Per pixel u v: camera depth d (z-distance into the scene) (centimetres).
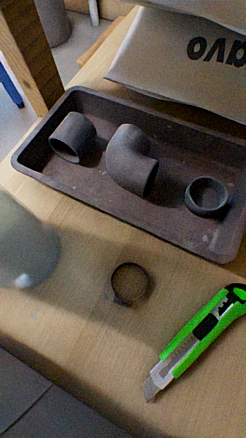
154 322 27.7
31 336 27.6
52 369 26.2
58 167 36.9
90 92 36.8
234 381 25.1
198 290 29.0
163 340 26.9
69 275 30.3
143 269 29.4
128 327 27.6
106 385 25.4
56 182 30.3
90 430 20.5
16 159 32.1
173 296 28.8
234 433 23.3
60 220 33.5
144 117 35.6
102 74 45.8
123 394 25.0
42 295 29.4
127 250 31.4
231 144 32.3
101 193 34.7
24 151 33.0
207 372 25.5
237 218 28.0
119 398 24.9
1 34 28.1
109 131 39.4
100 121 40.3
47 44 32.8
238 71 33.5
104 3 86.2
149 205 33.6
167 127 35.1
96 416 23.1
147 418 24.1
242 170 34.4
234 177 35.0
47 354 26.8
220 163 35.7
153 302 28.6
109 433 21.0
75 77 45.7
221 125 39.5
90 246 31.8
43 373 26.0
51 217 33.7
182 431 23.5
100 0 85.8
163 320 27.8
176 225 32.2
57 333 27.6
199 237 31.4
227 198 33.6
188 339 26.0
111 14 88.7
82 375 25.8
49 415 19.6
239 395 24.6
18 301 29.2
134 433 23.6
